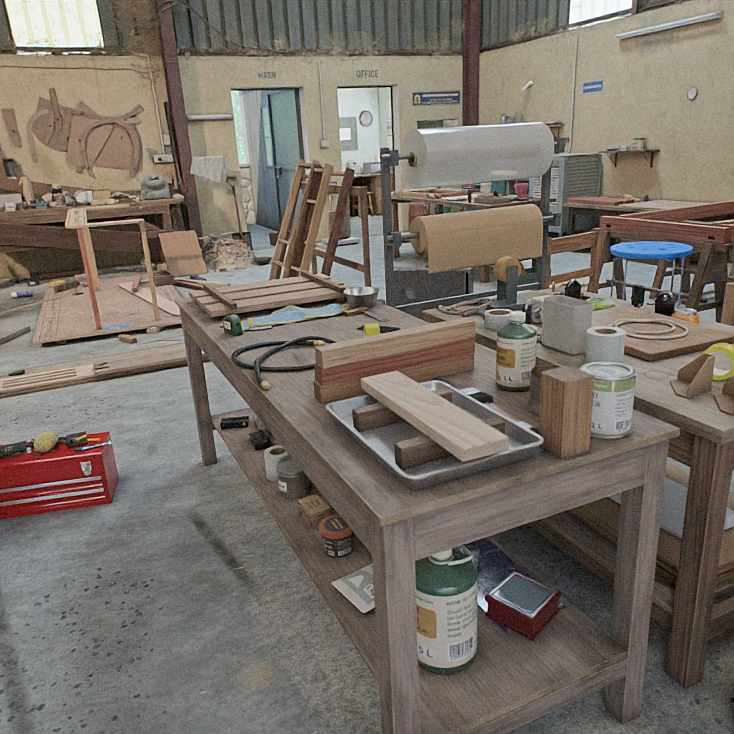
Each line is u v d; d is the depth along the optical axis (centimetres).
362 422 142.7
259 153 1133.1
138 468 305.6
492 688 146.5
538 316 230.0
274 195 1101.6
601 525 200.8
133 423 356.7
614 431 133.9
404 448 124.5
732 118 637.1
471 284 470.3
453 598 143.6
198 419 296.0
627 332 204.4
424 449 126.6
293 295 257.9
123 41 796.8
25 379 417.4
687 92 672.5
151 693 179.0
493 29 941.8
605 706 166.5
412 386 148.1
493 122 963.3
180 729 167.5
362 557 194.3
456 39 975.5
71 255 831.1
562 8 818.5
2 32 747.9
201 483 288.5
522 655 155.1
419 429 131.4
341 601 176.3
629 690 159.1
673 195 710.6
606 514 202.9
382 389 147.4
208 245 828.8
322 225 959.0
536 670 150.7
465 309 252.2
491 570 185.1
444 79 974.6
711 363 160.5
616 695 161.8
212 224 892.7
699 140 671.9
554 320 197.8
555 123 834.1
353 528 128.2
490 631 163.0
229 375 211.6
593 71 778.8
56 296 658.6
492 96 954.7
